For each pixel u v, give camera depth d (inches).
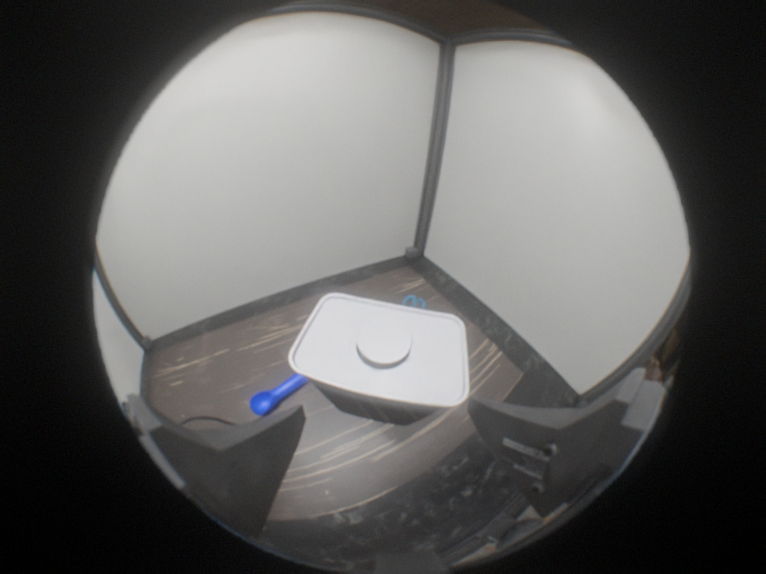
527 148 11.19
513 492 4.93
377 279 24.22
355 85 10.71
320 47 5.61
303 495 5.24
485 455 8.63
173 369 8.34
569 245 11.33
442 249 26.35
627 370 4.86
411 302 21.50
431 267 27.60
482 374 14.67
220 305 16.10
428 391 5.20
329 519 3.91
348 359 5.88
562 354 13.46
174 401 5.83
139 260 5.47
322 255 21.59
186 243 10.15
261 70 4.85
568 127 6.43
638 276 4.99
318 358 5.74
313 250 20.47
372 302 7.90
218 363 11.67
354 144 15.38
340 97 11.10
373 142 16.21
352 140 14.98
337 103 11.45
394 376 5.56
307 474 6.86
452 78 12.23
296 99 9.22
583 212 9.10
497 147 13.78
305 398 11.80
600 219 7.76
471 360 15.89
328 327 6.82
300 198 16.03
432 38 7.25
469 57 8.46
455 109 15.04
